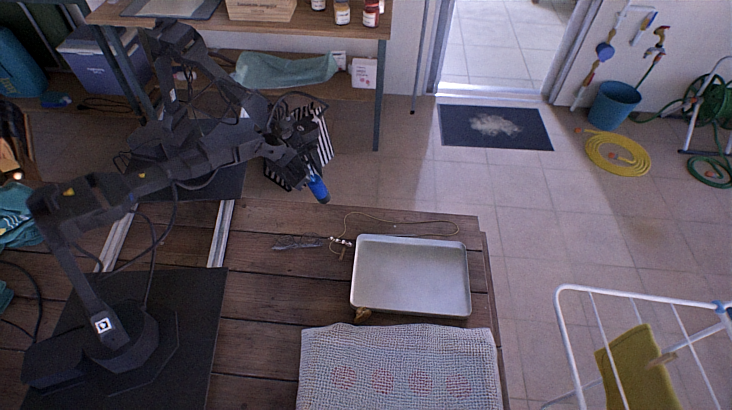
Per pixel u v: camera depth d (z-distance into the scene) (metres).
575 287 0.752
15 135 1.941
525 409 1.492
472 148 2.440
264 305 0.963
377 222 1.132
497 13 3.654
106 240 1.078
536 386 1.546
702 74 2.461
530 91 2.838
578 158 2.397
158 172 0.653
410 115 2.644
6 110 2.011
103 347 0.774
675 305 1.775
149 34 0.873
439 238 1.099
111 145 2.415
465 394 0.812
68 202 0.569
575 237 2.014
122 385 0.797
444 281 1.009
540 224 2.066
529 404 1.503
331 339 0.872
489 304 0.973
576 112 2.694
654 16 2.147
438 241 1.064
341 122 2.586
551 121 2.626
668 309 1.762
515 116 2.640
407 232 1.111
